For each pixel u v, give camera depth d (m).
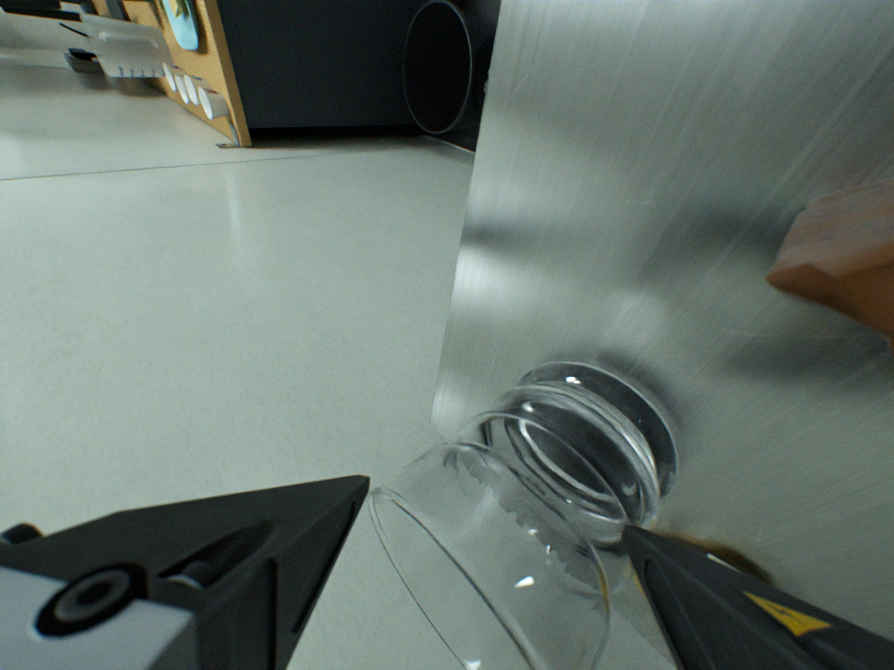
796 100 0.072
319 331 0.352
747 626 0.052
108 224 0.452
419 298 0.421
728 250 0.091
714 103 0.081
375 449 0.261
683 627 0.067
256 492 0.073
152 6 0.807
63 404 0.254
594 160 0.106
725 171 0.085
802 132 0.074
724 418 0.110
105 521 0.052
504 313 0.162
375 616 0.186
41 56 1.286
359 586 0.195
